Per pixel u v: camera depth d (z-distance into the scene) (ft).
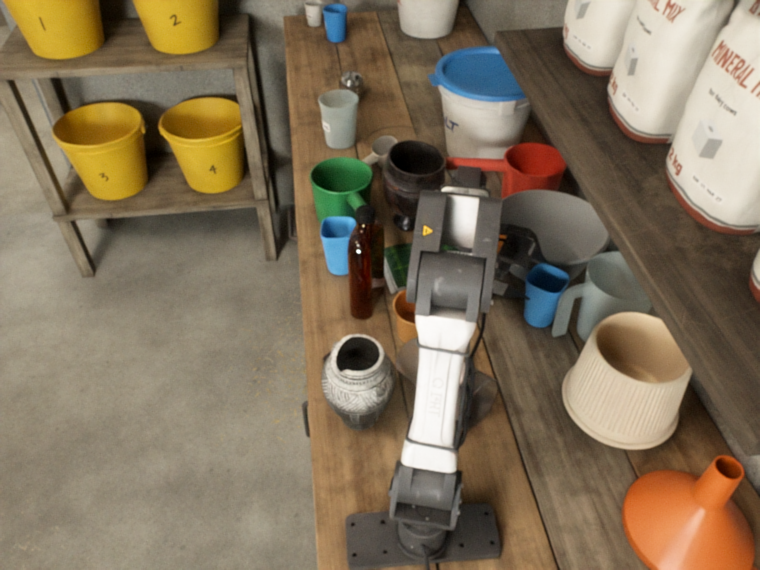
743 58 2.078
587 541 2.803
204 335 7.327
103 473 6.095
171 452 6.251
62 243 8.474
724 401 1.810
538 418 3.251
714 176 2.215
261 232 7.887
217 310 7.609
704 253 2.232
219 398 6.704
